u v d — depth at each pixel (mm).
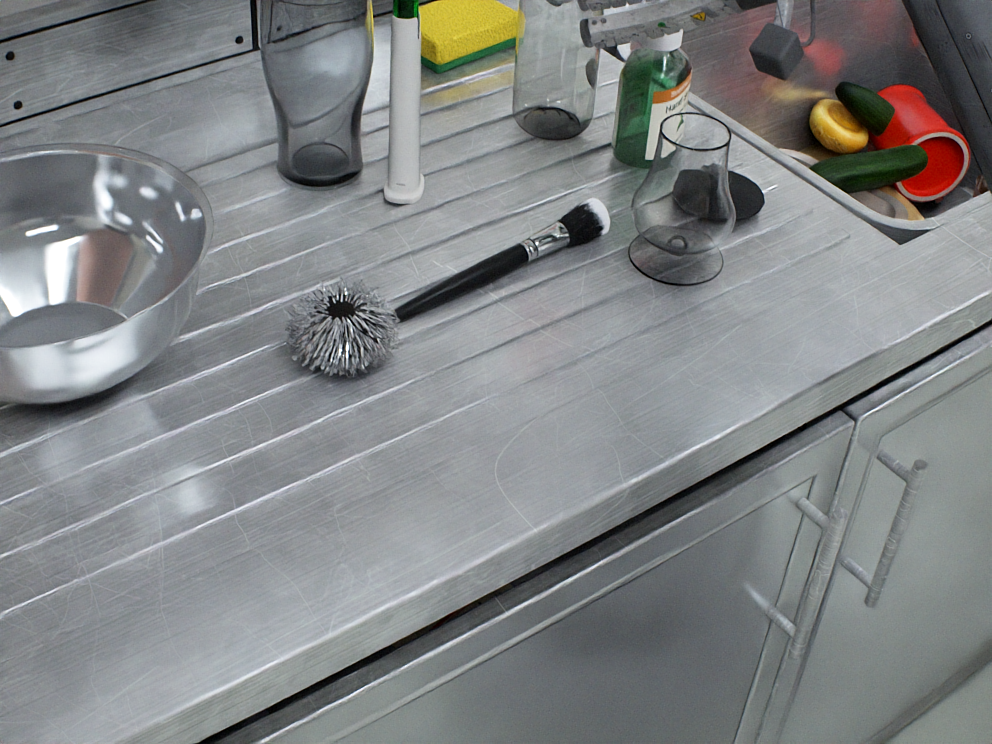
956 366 1081
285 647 721
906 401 1058
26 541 767
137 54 1125
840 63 1504
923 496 1195
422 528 791
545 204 1059
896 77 1578
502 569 793
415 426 857
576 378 904
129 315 922
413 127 1009
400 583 759
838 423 1018
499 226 1033
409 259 996
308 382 889
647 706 1083
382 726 852
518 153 1113
